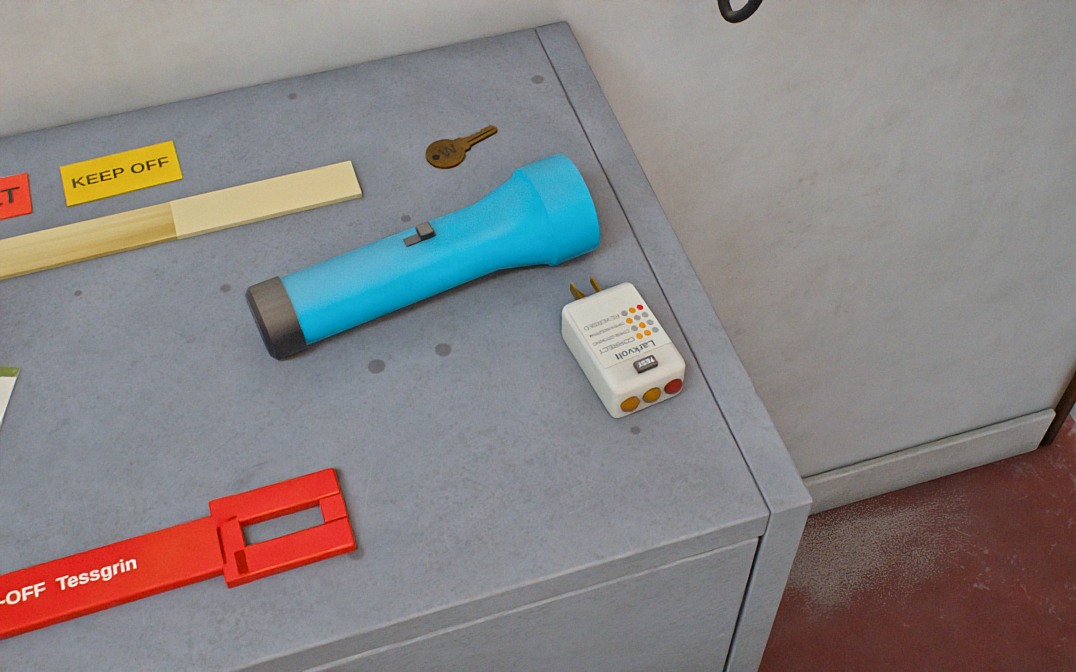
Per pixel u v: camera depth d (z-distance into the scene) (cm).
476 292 76.0
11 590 63.7
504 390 71.8
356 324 72.6
